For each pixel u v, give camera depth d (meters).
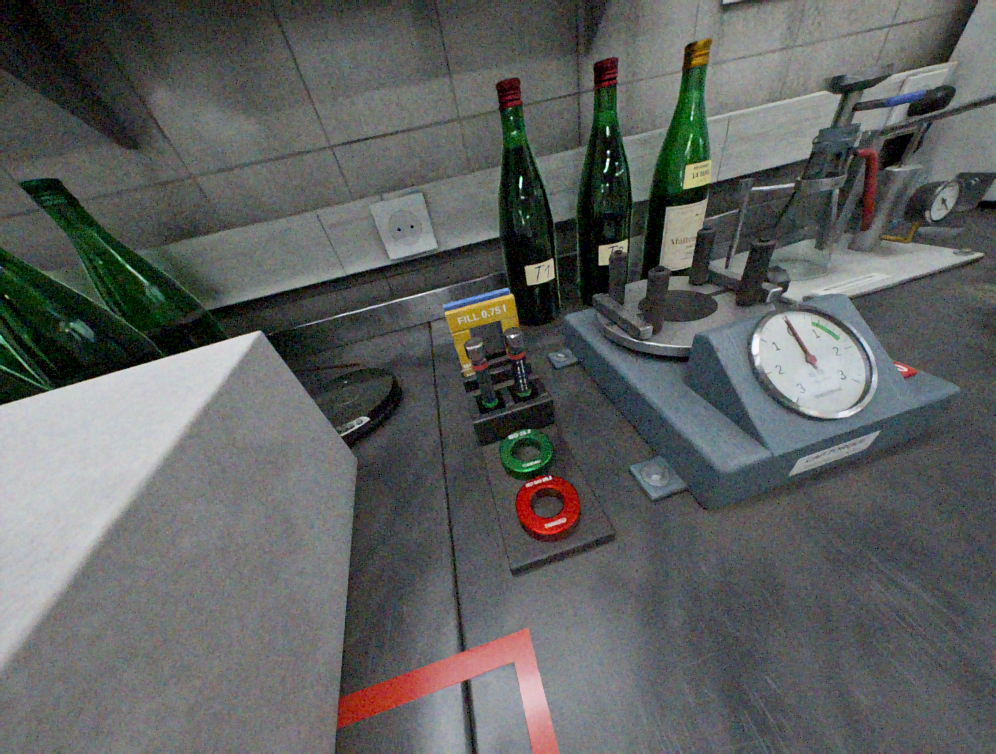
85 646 0.094
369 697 0.189
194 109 0.407
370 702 0.187
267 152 0.447
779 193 0.676
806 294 0.440
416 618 0.218
